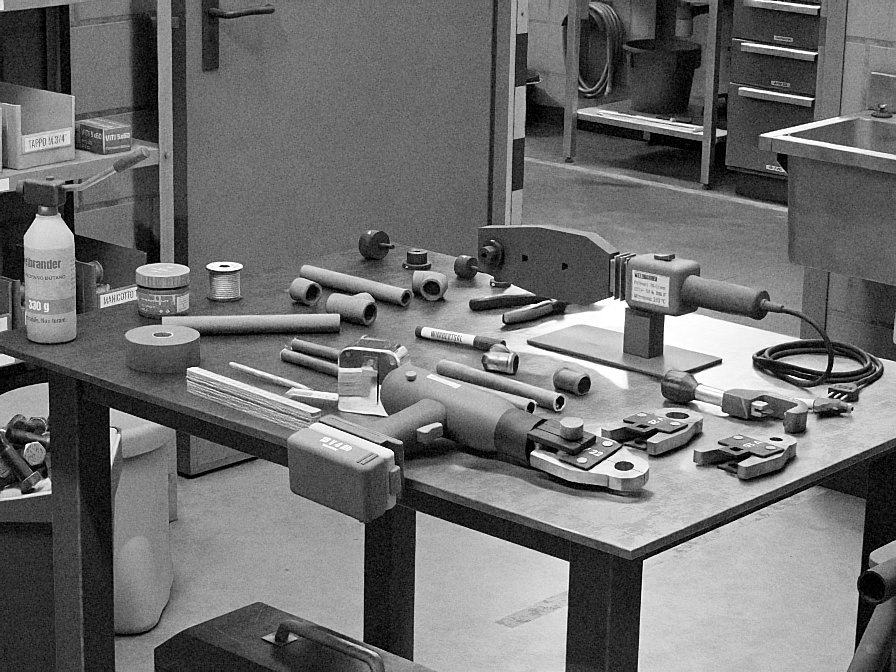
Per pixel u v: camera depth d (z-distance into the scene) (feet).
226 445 9.521
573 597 8.348
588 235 10.123
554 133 29.654
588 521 8.118
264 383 9.596
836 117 15.690
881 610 7.870
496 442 8.673
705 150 26.495
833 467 8.771
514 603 14.683
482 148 18.315
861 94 16.061
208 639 10.686
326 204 17.182
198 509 16.192
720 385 9.706
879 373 9.861
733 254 23.660
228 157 16.375
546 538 8.425
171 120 15.193
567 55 27.575
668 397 9.436
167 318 10.223
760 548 15.699
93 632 10.447
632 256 10.038
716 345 10.284
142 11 16.372
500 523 8.565
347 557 15.381
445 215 18.163
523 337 10.341
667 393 9.430
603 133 29.667
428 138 17.837
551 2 29.848
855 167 14.715
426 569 15.206
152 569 14.121
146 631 14.131
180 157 16.143
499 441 8.658
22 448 11.985
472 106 18.127
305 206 17.028
